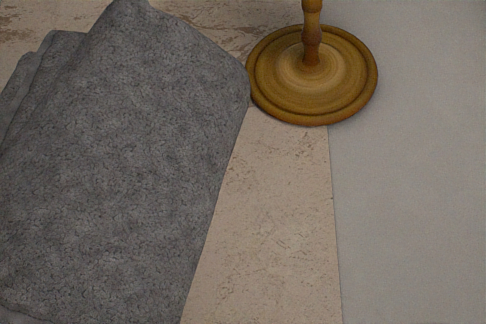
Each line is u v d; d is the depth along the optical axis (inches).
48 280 24.75
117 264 25.40
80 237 25.41
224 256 27.52
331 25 32.45
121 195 26.33
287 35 31.67
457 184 29.00
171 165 27.19
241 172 29.10
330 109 30.05
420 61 31.63
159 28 28.71
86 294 24.83
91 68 28.00
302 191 28.75
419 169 29.28
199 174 27.51
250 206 28.44
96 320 24.60
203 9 32.72
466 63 31.60
